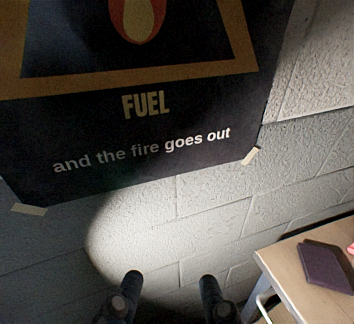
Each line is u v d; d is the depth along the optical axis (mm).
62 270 435
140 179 351
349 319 477
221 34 252
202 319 1100
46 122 246
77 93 238
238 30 256
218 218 524
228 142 368
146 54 237
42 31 197
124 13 208
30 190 293
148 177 355
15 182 278
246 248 714
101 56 224
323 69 343
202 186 424
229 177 436
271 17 260
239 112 335
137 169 336
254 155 420
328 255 573
